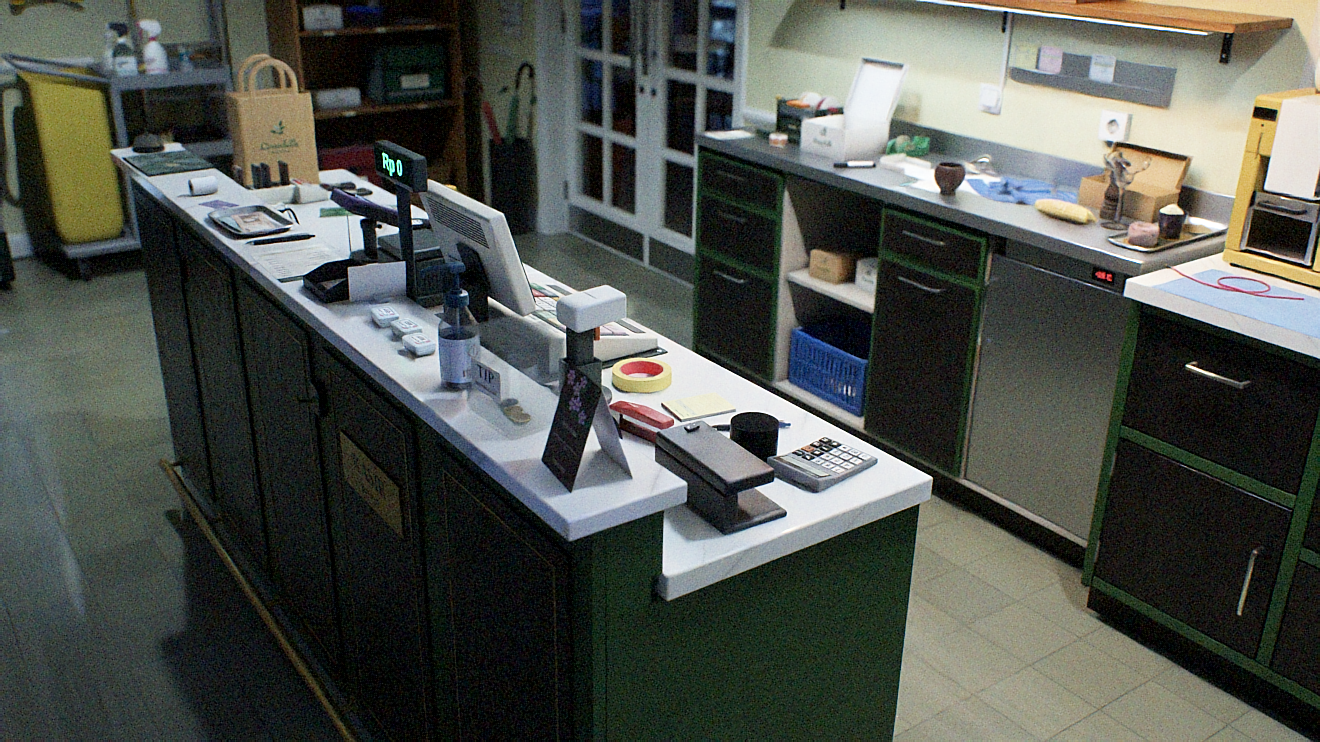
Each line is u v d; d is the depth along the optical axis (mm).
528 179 6314
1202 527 2732
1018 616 3079
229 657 2867
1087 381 3088
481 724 1893
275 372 2443
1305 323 2467
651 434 1919
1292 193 2665
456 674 1935
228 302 2636
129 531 3400
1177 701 2770
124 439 3944
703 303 4394
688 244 5413
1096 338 3037
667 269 5593
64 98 5154
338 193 2692
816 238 4057
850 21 4149
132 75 5240
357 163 6220
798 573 1714
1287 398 2500
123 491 3617
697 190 4276
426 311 2074
